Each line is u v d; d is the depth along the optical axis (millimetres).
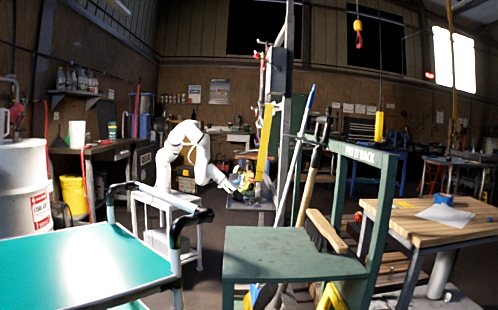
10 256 611
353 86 6780
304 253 792
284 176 1771
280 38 1956
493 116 7184
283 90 1635
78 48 2760
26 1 1745
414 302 1289
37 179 1454
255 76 6611
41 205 1491
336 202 970
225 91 6619
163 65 6381
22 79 1860
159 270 714
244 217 3524
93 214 2367
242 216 3558
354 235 2544
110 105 3795
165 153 1918
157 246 1969
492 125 6556
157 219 3242
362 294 688
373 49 6861
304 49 6765
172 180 5347
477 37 6850
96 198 3034
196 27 6530
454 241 838
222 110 6682
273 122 6317
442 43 6949
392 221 1026
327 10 6643
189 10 6447
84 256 717
